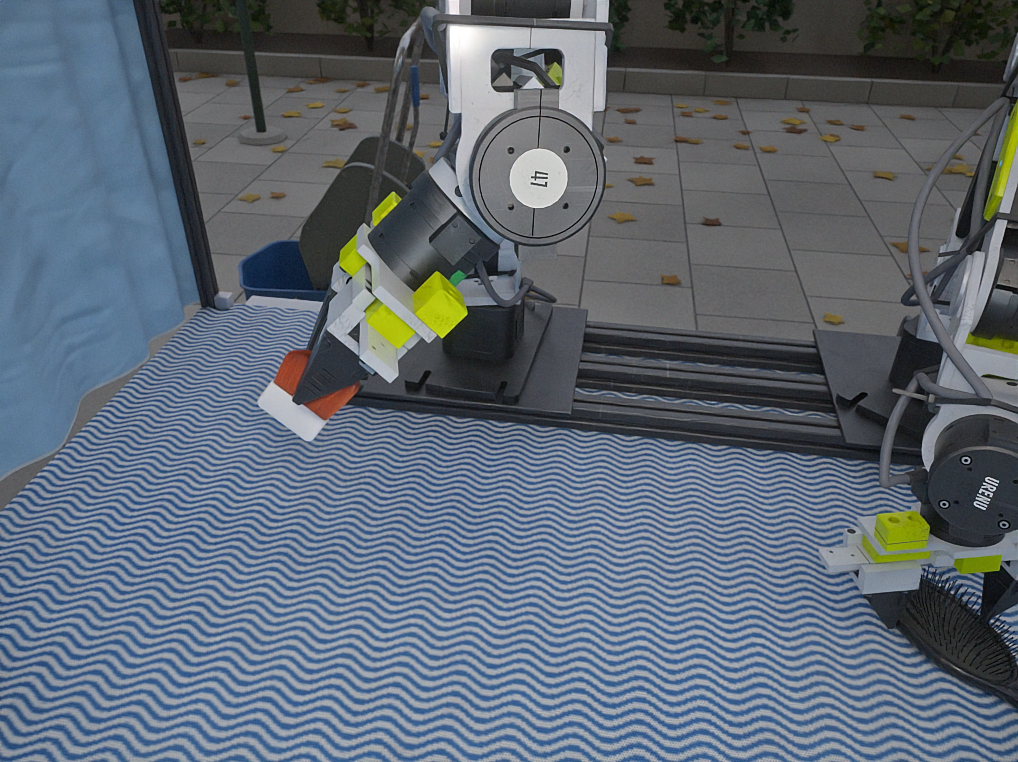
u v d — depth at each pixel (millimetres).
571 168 365
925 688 624
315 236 2007
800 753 579
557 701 611
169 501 789
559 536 755
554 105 356
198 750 576
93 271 893
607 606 687
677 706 609
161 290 1022
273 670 631
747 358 991
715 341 988
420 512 779
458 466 836
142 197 960
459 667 635
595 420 883
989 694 620
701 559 732
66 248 859
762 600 694
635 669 635
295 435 877
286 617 674
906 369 868
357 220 1979
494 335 899
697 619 676
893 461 843
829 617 679
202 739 583
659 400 937
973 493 496
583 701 611
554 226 374
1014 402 523
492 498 797
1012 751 581
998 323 521
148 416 902
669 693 618
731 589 704
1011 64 632
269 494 798
